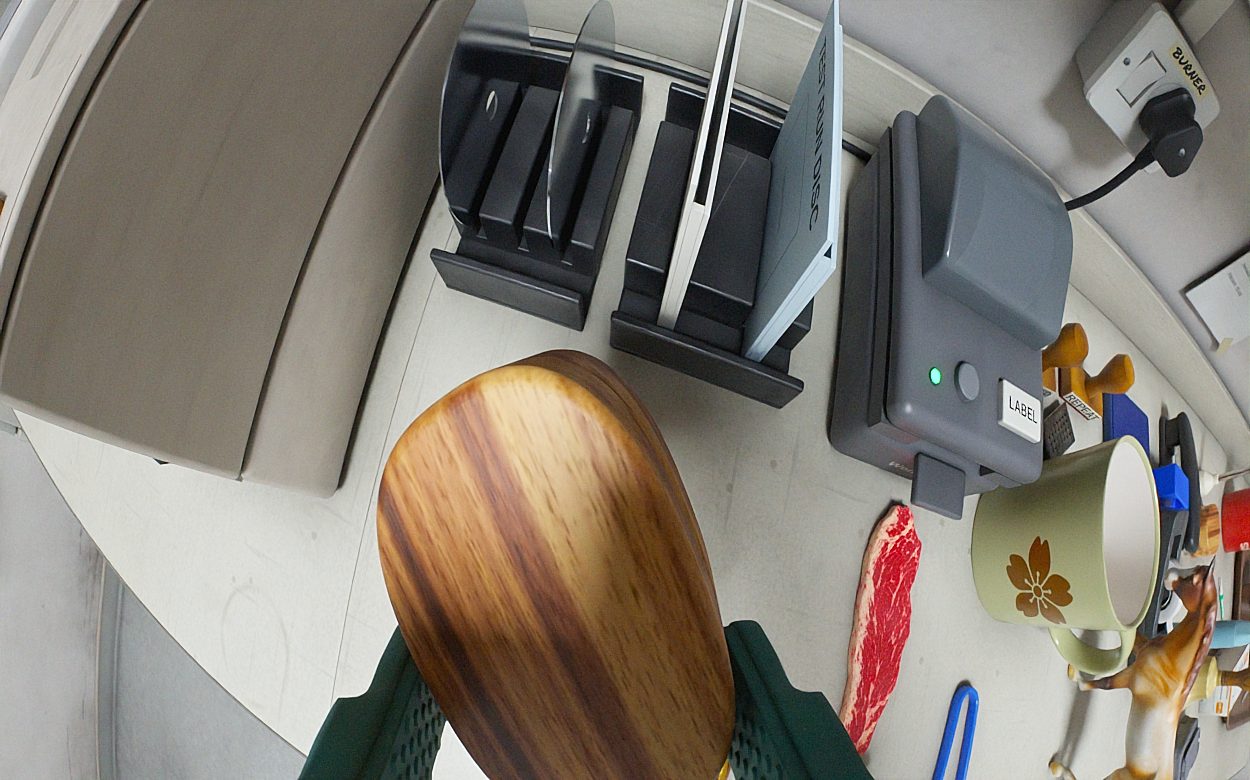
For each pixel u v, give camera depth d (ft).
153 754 2.926
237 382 0.514
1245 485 1.023
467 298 0.963
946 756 0.786
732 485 0.915
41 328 0.189
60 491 0.787
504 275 0.842
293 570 0.835
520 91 0.923
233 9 0.329
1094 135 0.705
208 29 0.306
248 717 3.217
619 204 1.019
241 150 0.423
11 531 1.611
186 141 0.332
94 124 0.202
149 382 0.352
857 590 0.885
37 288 0.177
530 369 0.227
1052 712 0.827
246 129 0.420
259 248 0.505
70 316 0.225
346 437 0.845
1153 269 0.839
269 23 0.392
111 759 2.709
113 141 0.232
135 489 0.826
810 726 0.225
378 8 0.590
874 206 0.867
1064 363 0.821
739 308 0.874
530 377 0.225
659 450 0.291
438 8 0.755
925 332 0.670
